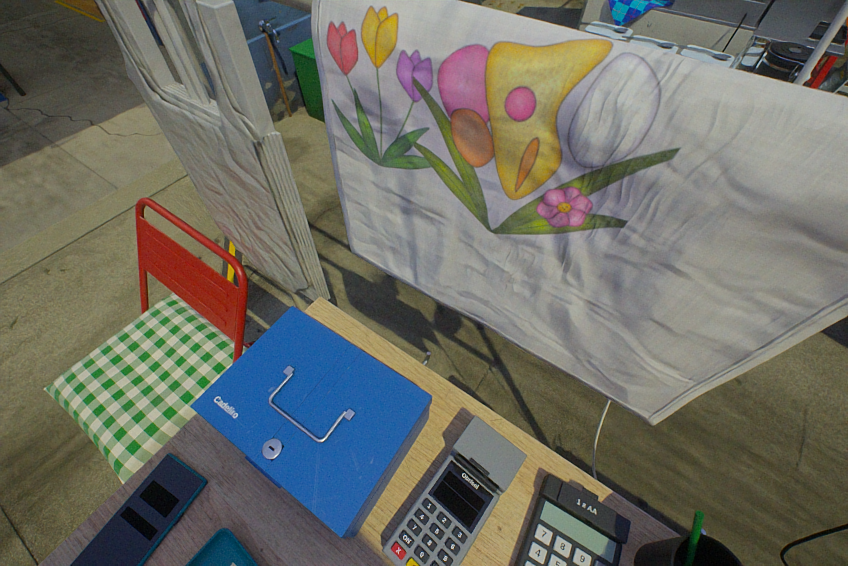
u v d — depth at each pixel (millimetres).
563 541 446
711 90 202
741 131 199
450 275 446
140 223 936
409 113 323
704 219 233
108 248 1861
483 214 345
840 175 185
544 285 360
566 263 325
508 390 1440
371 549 456
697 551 416
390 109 331
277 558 450
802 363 1513
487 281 412
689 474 1269
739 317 265
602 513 457
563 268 331
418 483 499
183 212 2017
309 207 2046
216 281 834
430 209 393
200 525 470
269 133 437
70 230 1925
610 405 1408
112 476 1257
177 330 987
